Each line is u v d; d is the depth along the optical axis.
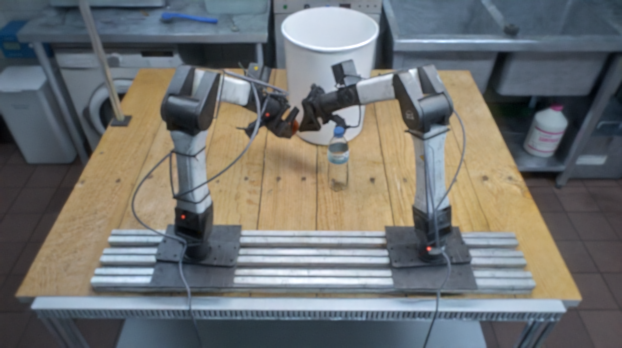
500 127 2.817
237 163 1.483
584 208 2.540
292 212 1.326
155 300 1.113
